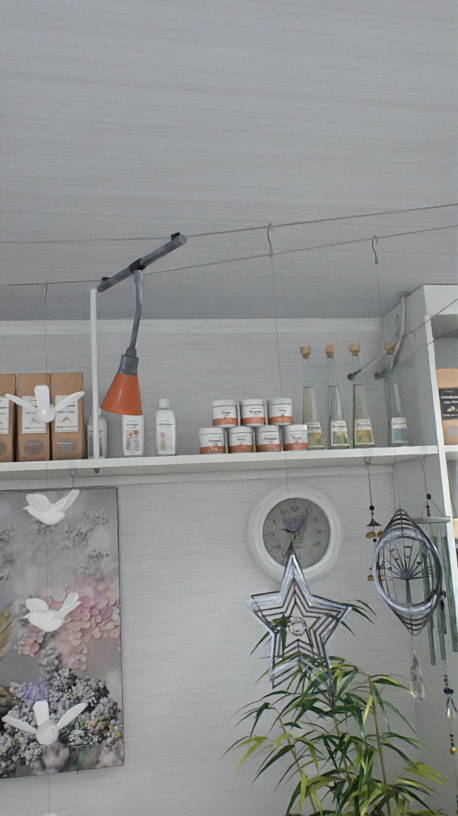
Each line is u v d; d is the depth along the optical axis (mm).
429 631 1620
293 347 2276
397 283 1971
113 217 1448
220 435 1864
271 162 1258
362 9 887
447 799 1919
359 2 875
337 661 2114
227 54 959
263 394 2231
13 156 1191
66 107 1060
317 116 1121
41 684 1942
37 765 1904
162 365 2197
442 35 944
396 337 2160
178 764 1992
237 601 2100
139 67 976
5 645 1946
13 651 1947
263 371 2245
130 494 2109
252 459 1830
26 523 2014
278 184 1343
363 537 2196
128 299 1983
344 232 1591
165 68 981
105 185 1310
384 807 2058
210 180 1313
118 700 1966
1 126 1101
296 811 2018
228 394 2213
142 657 2029
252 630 2092
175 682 2031
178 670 2038
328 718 2079
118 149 1187
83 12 866
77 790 1939
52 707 1936
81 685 1958
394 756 2089
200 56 960
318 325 2293
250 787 2010
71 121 1097
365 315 2276
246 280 1877
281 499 2136
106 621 1999
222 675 2055
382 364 2308
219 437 1861
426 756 2048
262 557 2096
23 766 1898
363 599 2160
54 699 1940
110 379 2163
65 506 874
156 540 2096
